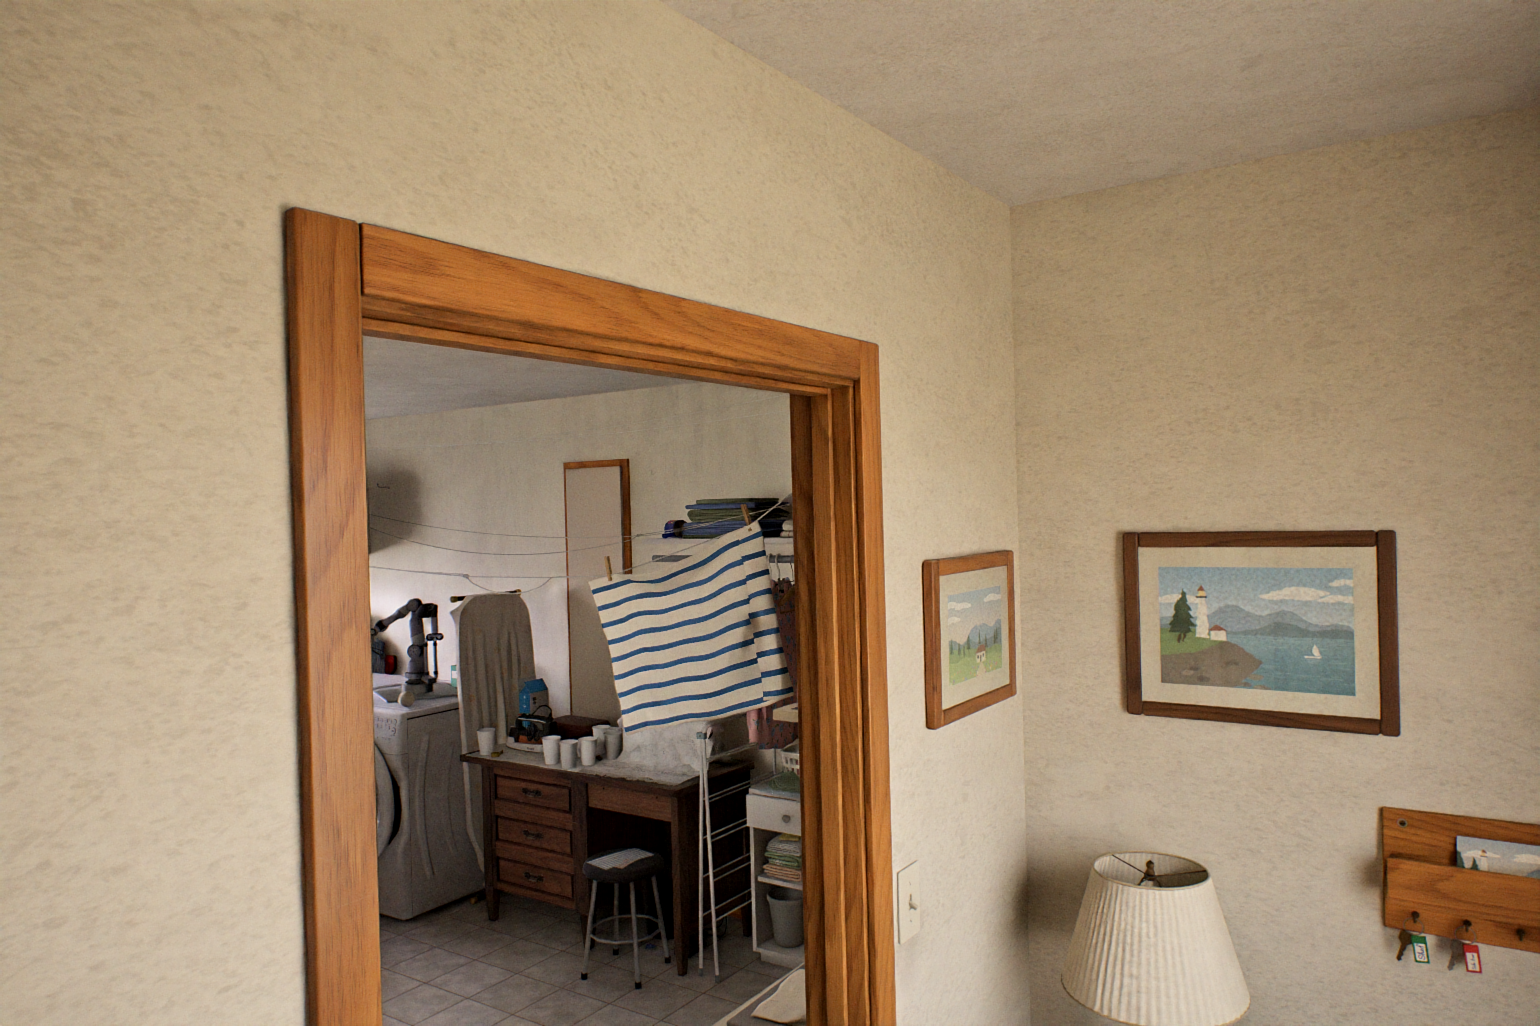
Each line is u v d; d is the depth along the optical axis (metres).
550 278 1.049
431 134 0.952
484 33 1.005
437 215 0.956
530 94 1.052
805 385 1.524
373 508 6.263
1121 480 1.997
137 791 0.736
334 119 0.872
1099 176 1.927
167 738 0.753
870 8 1.252
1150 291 1.960
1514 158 1.647
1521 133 1.641
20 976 0.676
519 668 5.339
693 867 4.279
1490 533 1.674
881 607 1.604
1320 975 1.823
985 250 2.002
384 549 6.212
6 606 0.673
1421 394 1.723
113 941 0.721
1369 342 1.763
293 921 0.829
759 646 2.675
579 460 5.309
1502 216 1.657
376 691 5.377
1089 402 2.028
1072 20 1.297
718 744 4.594
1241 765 1.888
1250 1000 1.740
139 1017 0.734
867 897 1.582
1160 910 1.701
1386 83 1.525
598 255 1.128
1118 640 2.006
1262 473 1.859
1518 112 1.643
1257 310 1.858
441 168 0.961
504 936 4.658
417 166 0.939
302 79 0.849
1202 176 1.905
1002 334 2.064
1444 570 1.710
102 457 0.721
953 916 1.830
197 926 0.768
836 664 1.581
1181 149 1.790
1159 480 1.958
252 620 0.806
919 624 1.743
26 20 0.689
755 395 4.695
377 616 6.262
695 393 4.885
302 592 0.828
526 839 4.688
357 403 0.868
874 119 1.612
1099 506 2.021
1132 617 1.969
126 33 0.739
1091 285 2.021
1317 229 1.803
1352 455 1.780
